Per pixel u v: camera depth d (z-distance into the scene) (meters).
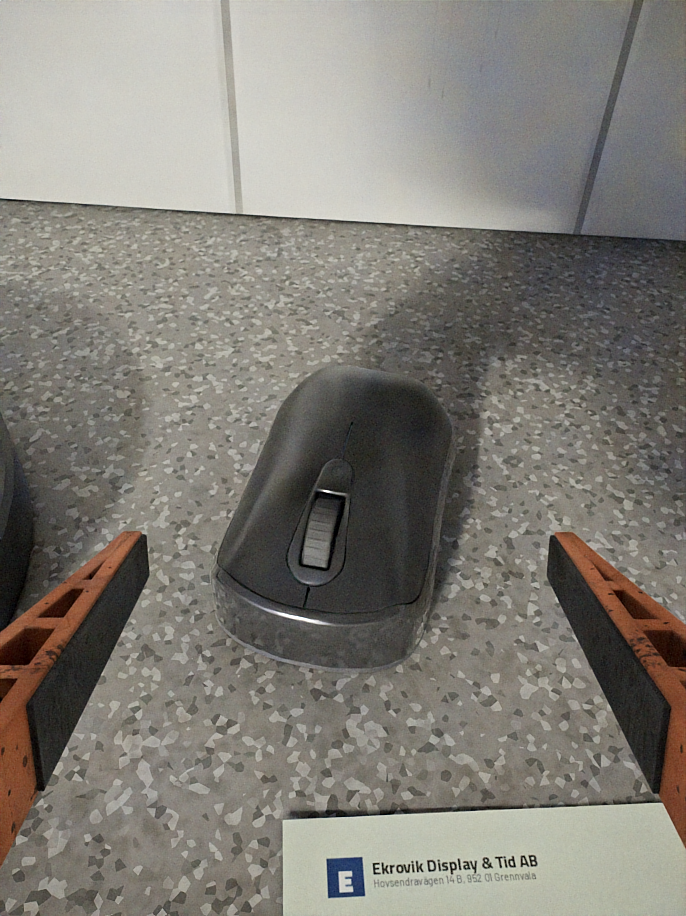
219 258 0.329
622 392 0.275
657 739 0.109
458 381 0.276
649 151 0.323
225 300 0.308
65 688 0.119
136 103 0.324
